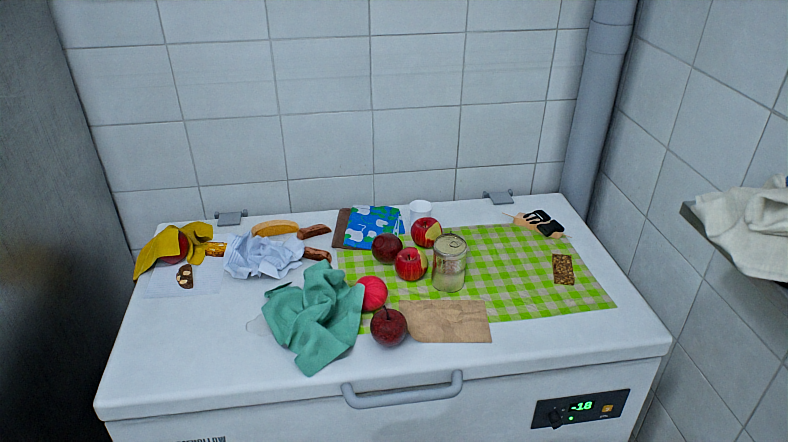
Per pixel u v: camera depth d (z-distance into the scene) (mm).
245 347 1098
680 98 1246
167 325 1148
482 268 1309
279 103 1446
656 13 1307
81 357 1245
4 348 955
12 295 993
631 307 1199
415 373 1061
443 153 1604
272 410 1077
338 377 1041
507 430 1235
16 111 1055
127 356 1076
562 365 1114
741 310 1110
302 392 1042
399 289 1245
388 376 1054
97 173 1419
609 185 1593
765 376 1059
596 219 1687
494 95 1524
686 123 1233
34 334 1056
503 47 1451
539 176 1700
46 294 1114
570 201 1646
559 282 1257
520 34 1437
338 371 1049
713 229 806
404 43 1406
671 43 1261
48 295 1121
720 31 1104
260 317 1169
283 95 1435
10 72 1043
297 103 1453
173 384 1020
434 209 1525
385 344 1071
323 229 1417
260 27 1331
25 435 995
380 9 1350
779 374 1024
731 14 1070
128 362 1063
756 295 1067
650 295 1430
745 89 1052
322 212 1511
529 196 1585
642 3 1360
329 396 1086
